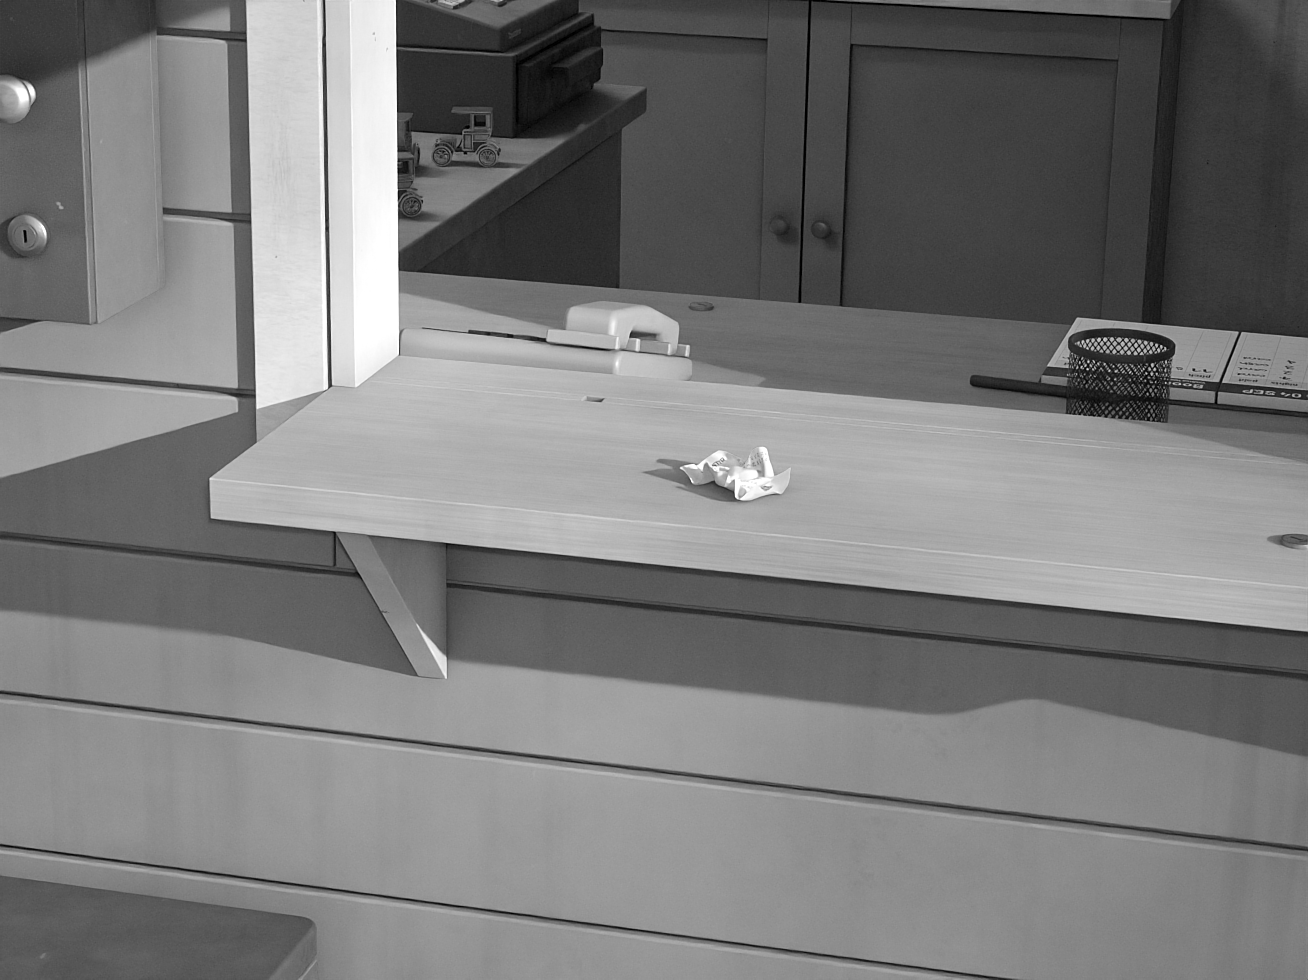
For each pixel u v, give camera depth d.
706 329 2.612
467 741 2.260
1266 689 2.085
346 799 2.301
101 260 2.082
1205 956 2.157
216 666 2.297
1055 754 2.141
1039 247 4.950
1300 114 5.204
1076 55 4.830
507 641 2.226
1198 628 2.084
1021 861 2.171
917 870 2.195
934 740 2.161
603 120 3.593
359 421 2.110
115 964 2.211
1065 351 2.509
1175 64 5.125
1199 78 5.230
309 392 2.195
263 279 2.177
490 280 2.772
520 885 2.285
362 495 1.950
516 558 2.203
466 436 2.079
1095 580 1.838
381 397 2.170
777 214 5.041
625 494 1.958
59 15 2.010
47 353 2.252
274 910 2.352
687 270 5.121
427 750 2.272
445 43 3.436
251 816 2.328
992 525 1.909
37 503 2.294
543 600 2.208
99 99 2.053
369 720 2.277
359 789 2.296
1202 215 5.301
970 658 2.135
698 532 1.897
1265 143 5.234
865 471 2.017
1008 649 2.126
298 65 2.119
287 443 2.055
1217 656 2.087
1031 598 1.853
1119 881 2.156
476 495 1.950
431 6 3.428
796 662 2.171
